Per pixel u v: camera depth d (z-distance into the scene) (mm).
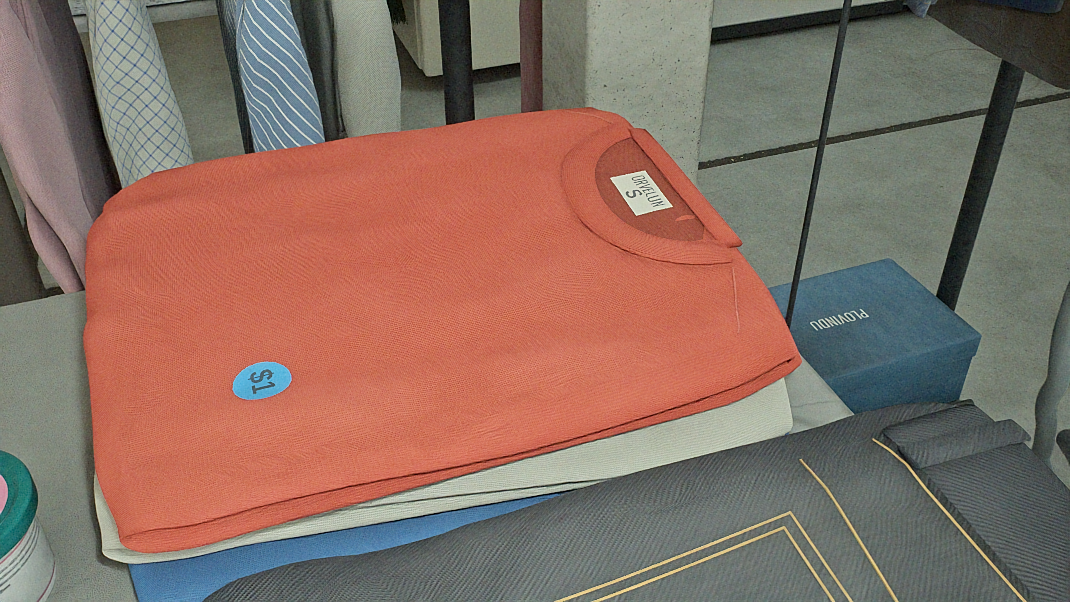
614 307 443
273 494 366
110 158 1188
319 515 411
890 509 317
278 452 377
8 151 686
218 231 490
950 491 322
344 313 436
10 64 663
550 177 525
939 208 2082
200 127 2396
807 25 2835
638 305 444
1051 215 2057
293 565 316
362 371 410
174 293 449
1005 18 1127
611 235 479
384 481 385
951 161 2238
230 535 370
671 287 453
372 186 521
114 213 505
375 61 746
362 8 724
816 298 1506
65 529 461
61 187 733
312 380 405
